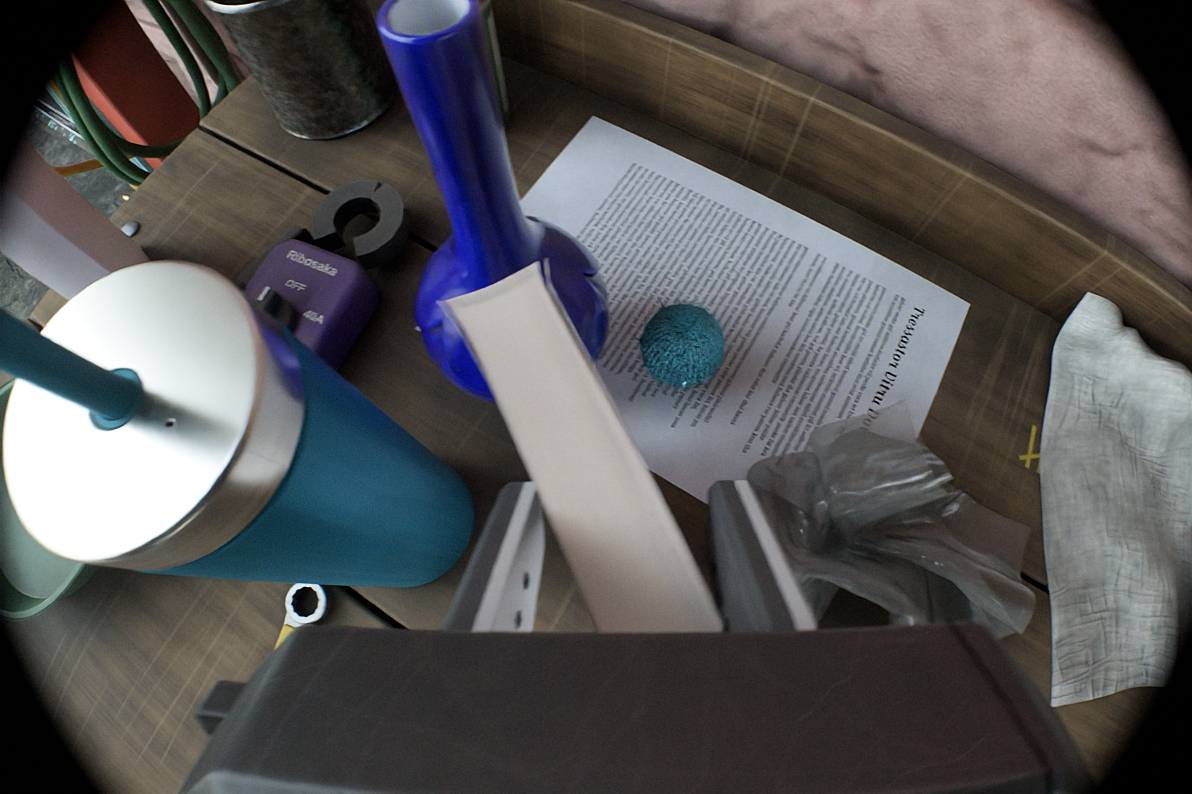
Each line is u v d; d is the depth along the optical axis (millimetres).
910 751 52
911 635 65
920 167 315
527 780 52
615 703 59
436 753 54
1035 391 330
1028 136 287
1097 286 305
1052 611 285
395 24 137
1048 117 271
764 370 334
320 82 352
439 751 54
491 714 59
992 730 53
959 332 343
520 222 212
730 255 361
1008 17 244
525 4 368
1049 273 320
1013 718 53
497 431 322
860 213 371
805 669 62
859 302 349
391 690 61
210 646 281
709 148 392
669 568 116
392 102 410
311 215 374
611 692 61
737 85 338
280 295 301
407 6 138
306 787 50
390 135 398
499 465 315
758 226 369
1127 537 284
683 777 51
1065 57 240
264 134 402
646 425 322
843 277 356
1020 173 309
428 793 50
